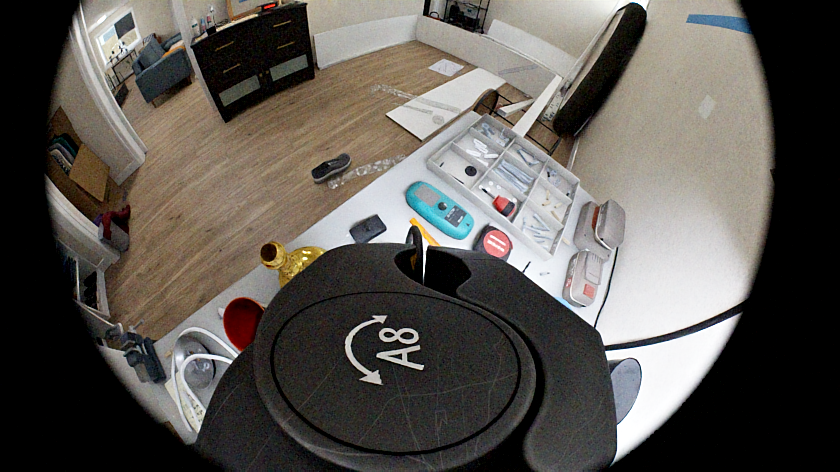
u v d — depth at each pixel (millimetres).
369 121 1706
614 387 88
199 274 762
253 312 240
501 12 3336
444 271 83
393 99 1932
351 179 1340
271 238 1018
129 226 709
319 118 1682
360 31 2317
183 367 108
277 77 1739
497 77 2462
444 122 1753
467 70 2514
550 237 399
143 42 2643
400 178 482
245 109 1699
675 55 372
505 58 2292
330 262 56
